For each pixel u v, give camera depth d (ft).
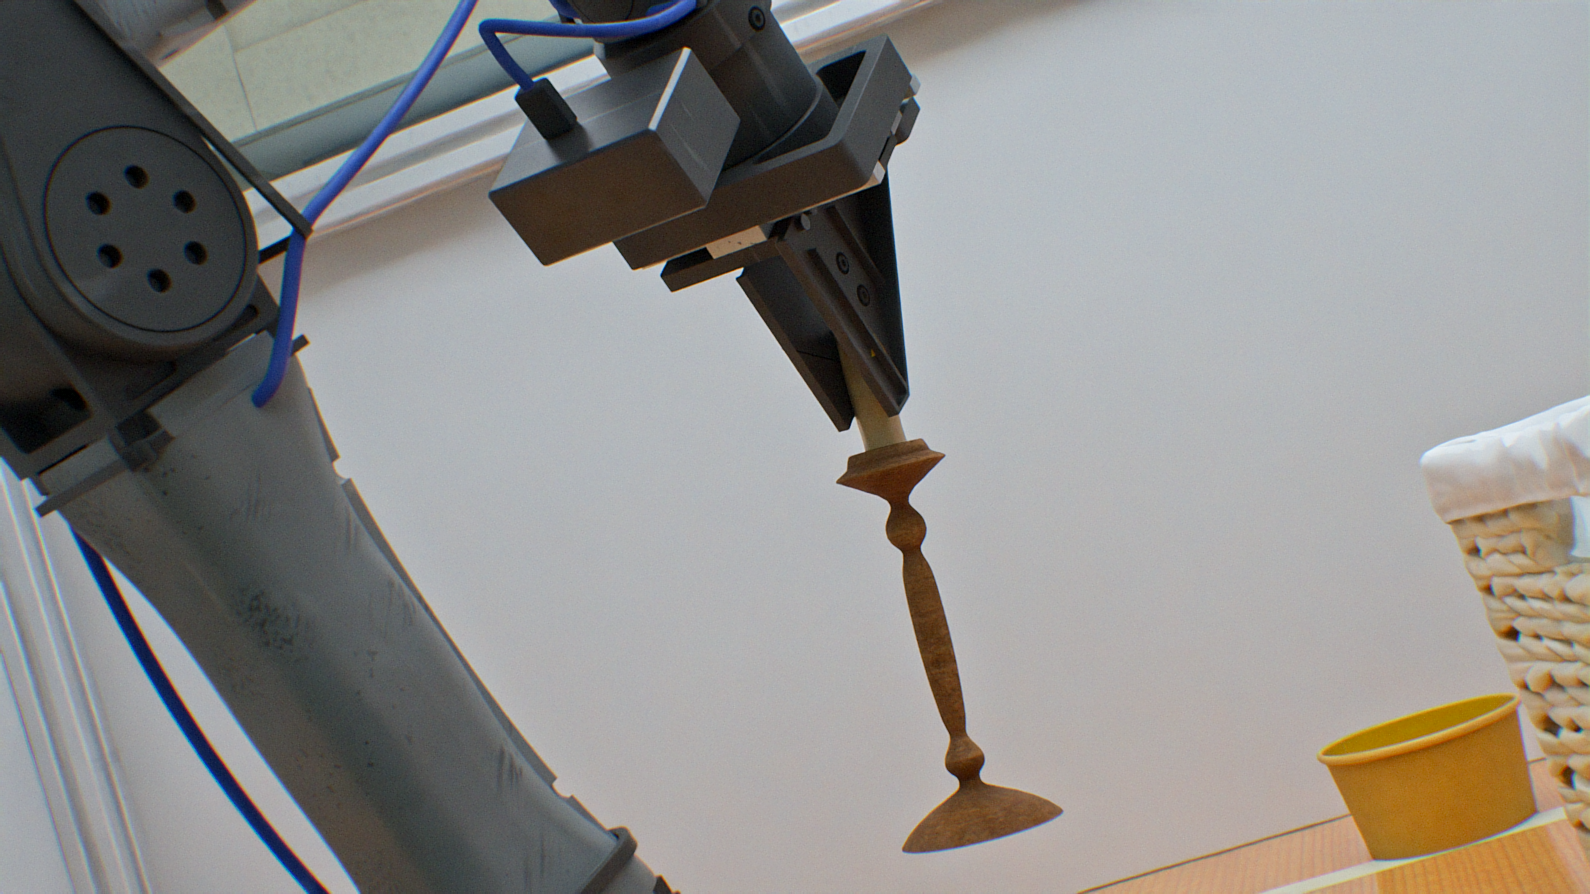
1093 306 4.715
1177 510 4.680
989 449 4.765
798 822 4.862
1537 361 4.522
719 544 4.895
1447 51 4.555
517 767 2.028
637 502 4.935
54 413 1.952
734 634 4.889
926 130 4.788
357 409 5.076
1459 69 4.550
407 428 5.050
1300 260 4.622
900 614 4.809
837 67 2.654
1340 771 4.059
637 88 2.348
